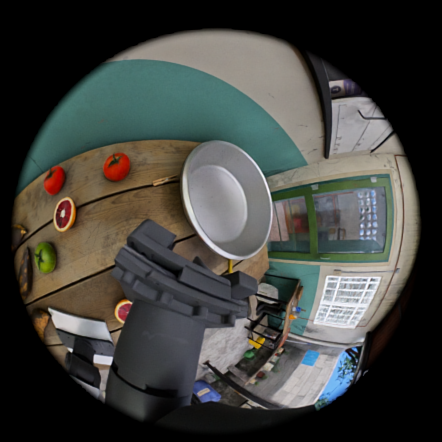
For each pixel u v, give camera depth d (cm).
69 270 10.8
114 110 8.2
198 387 80.7
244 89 12.7
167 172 27.1
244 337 175.1
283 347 168.4
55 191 6.9
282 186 119.8
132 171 21.4
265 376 100.9
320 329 103.7
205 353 118.3
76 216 13.0
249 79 9.2
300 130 29.5
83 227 14.3
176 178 27.7
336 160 59.5
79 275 12.6
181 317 5.3
